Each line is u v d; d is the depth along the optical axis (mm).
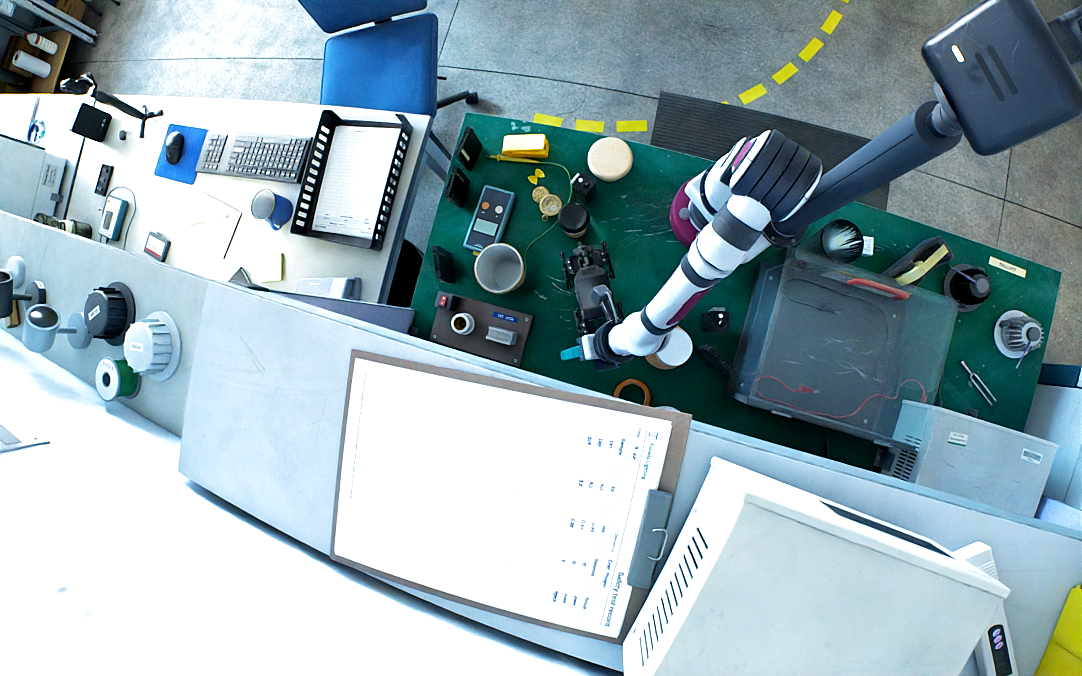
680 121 1614
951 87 234
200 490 486
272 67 2050
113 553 334
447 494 396
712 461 337
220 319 461
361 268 1092
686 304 490
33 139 1463
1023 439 646
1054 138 1262
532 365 988
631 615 361
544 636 382
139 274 612
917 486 351
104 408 589
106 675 228
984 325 762
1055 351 1280
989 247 757
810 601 248
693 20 1595
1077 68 1221
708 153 1594
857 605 241
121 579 311
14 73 2312
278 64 2041
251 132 1179
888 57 1419
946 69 232
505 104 1774
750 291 884
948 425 684
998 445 658
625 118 1666
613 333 646
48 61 2314
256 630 318
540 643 382
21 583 262
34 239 693
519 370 442
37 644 225
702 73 1594
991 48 205
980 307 764
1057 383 747
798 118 1513
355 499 418
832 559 246
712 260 417
